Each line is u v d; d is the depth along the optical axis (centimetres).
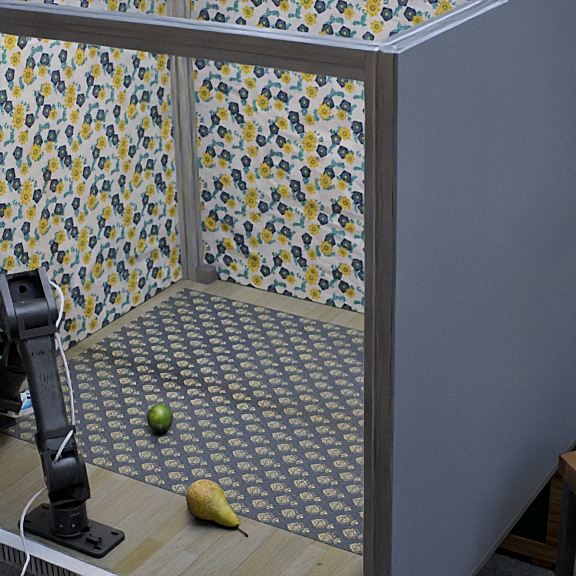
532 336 211.7
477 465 201.0
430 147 161.9
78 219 279.3
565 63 199.8
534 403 219.9
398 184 156.0
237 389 266.9
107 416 257.9
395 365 165.9
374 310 164.5
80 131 273.9
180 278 317.9
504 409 206.8
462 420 191.1
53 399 217.8
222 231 311.3
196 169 307.4
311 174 291.6
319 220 295.1
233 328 292.7
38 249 269.8
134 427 253.7
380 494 175.0
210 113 300.3
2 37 247.7
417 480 180.5
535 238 203.3
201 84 298.5
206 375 272.7
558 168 206.4
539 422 224.7
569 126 207.2
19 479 237.4
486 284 188.4
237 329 292.2
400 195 157.1
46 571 216.6
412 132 156.5
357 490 231.9
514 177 189.8
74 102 270.3
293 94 286.3
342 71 153.9
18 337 217.8
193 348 284.2
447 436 187.1
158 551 216.5
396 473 173.4
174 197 308.8
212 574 210.4
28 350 217.6
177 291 311.9
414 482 179.7
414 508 181.7
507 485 216.3
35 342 218.1
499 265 191.6
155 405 251.2
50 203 270.2
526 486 225.8
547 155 200.6
